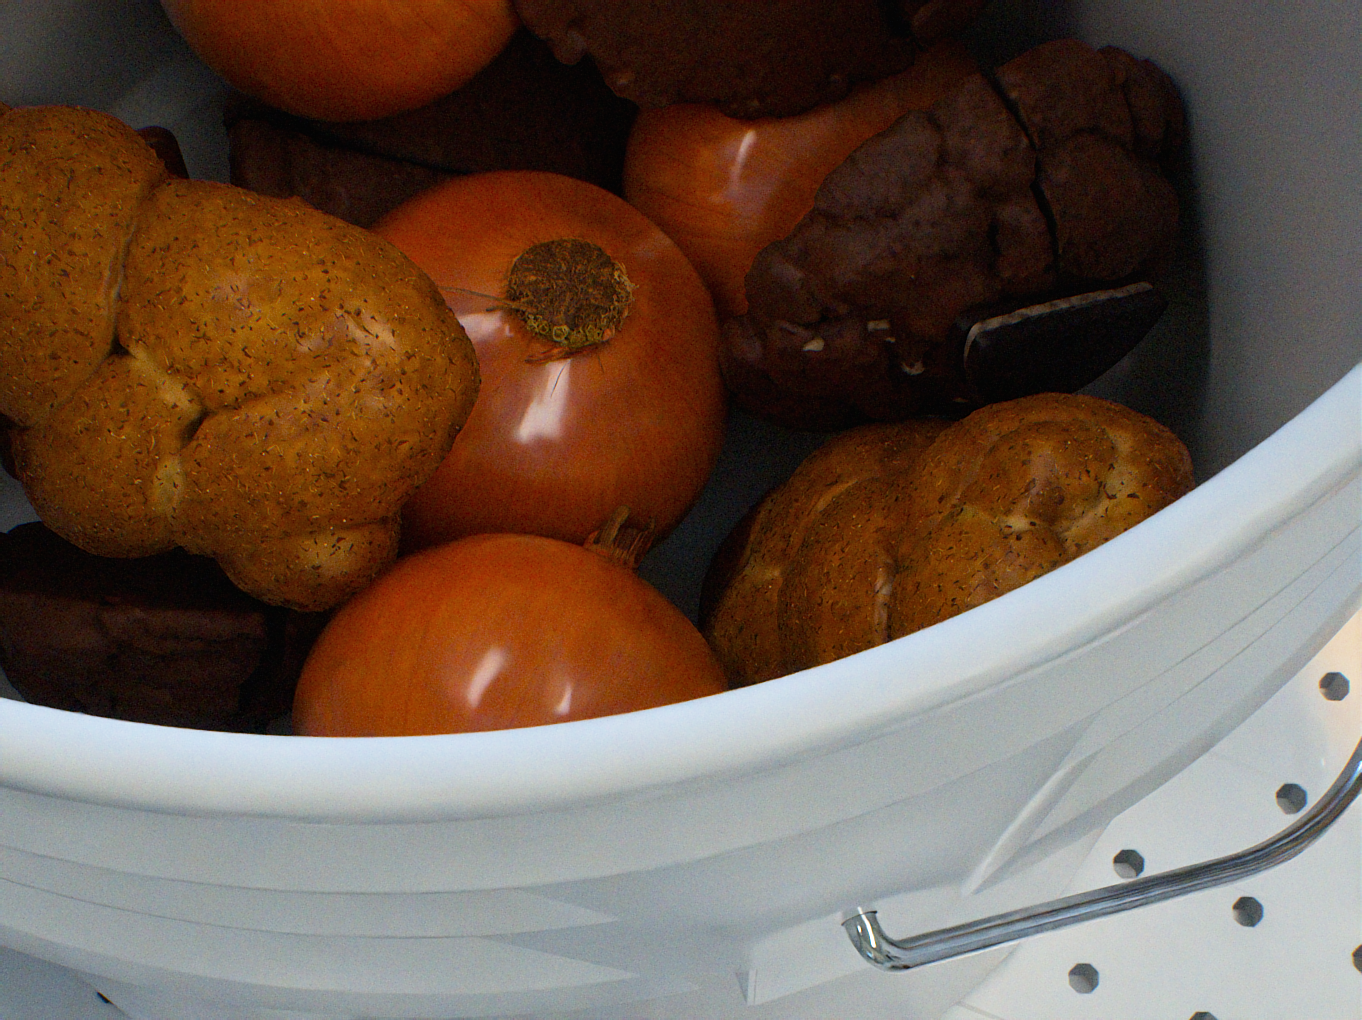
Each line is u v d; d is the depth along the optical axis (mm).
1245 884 698
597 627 579
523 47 695
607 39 626
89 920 412
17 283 578
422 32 616
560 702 573
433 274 623
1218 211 639
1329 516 364
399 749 325
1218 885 431
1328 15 553
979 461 599
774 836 358
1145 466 589
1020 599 328
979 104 603
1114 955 695
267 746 325
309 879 357
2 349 582
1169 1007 693
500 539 595
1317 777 703
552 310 617
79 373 582
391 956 411
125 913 412
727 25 629
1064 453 588
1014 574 582
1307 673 708
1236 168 622
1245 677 420
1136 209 617
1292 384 584
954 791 376
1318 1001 693
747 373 636
